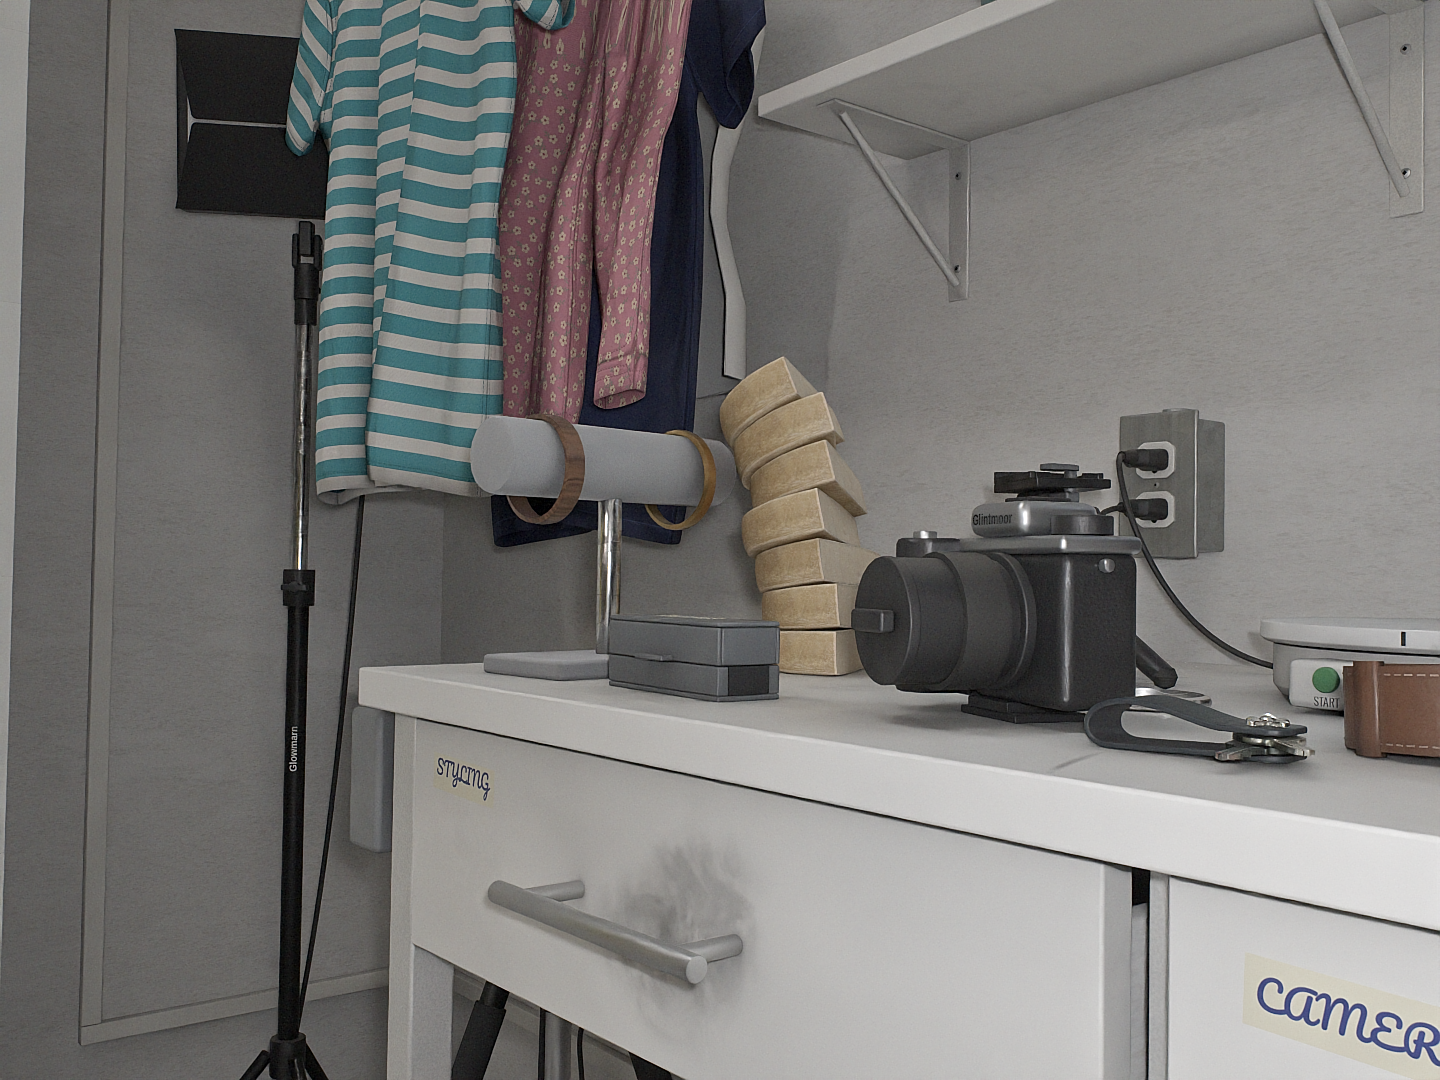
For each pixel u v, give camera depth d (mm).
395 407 1202
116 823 1793
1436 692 488
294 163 1637
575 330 1196
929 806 493
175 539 1845
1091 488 838
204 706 1867
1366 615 981
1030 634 591
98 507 1767
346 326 1323
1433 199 953
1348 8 973
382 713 895
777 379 885
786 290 1488
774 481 896
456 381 1184
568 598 1815
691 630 704
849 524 967
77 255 1770
